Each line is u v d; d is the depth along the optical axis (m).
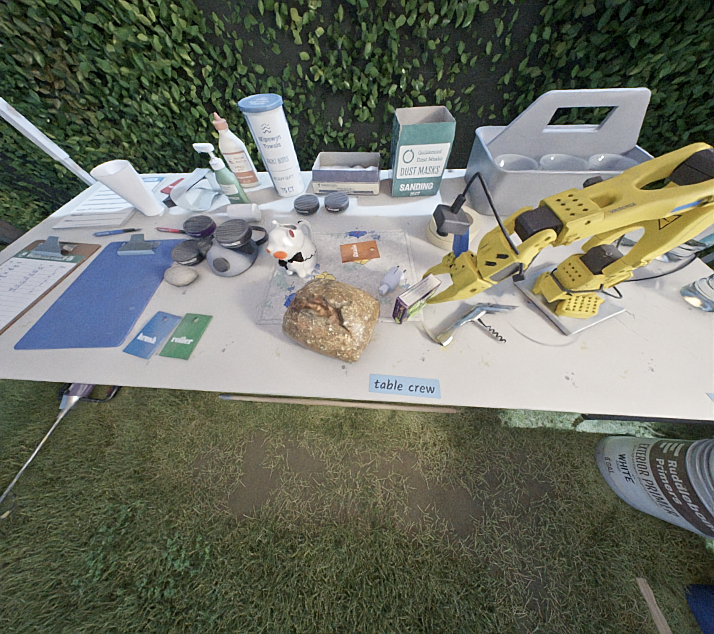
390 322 0.376
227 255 0.425
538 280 0.385
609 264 0.259
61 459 0.882
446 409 0.920
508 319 0.369
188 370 0.344
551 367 0.322
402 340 0.356
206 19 0.634
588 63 0.640
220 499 0.808
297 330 0.302
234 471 0.853
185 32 0.655
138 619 0.636
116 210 0.594
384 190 0.606
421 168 0.514
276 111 0.451
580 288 0.293
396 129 0.476
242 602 0.662
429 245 0.477
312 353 0.350
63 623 0.645
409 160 0.497
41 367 0.357
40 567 0.708
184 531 0.759
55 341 0.380
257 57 0.697
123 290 0.438
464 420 0.915
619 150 0.458
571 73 0.649
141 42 0.653
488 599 0.642
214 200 0.615
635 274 0.409
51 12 0.612
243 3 0.603
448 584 0.660
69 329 0.392
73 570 0.700
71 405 0.960
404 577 0.668
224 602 0.654
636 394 0.298
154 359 0.357
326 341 0.291
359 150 0.915
